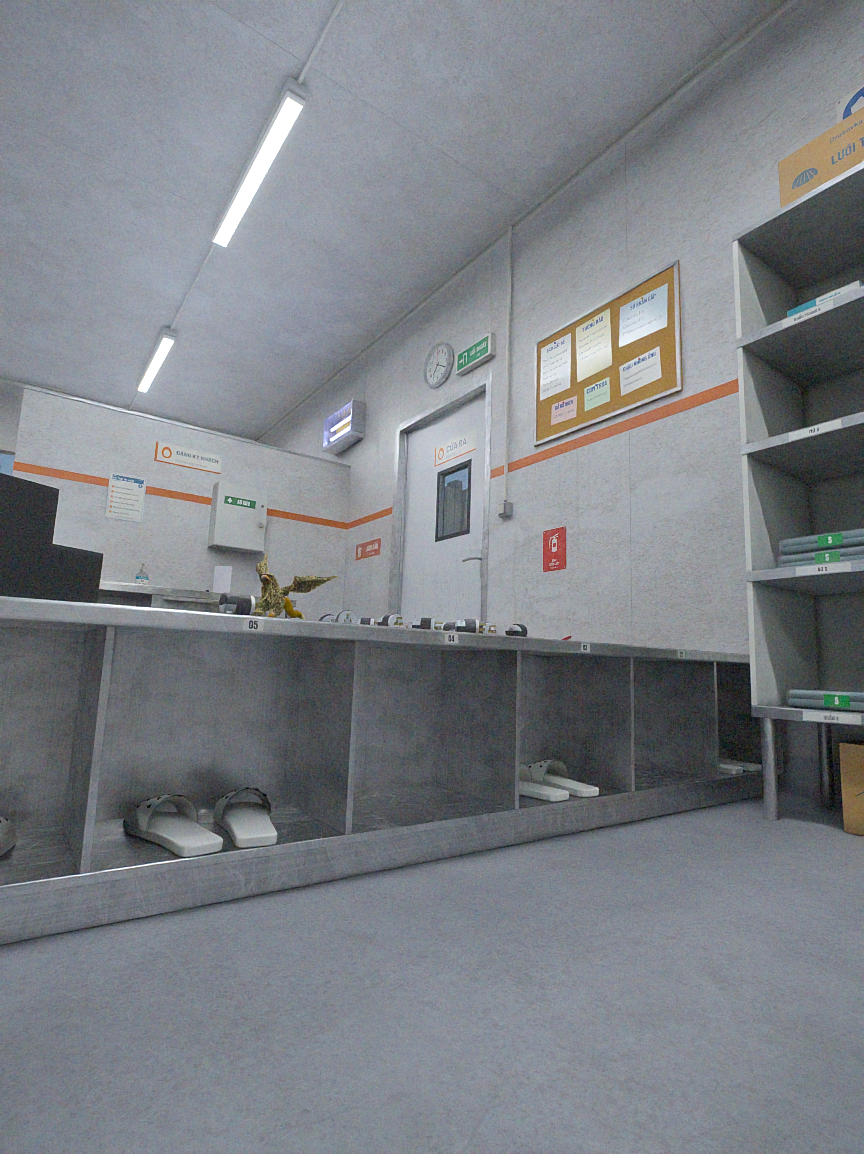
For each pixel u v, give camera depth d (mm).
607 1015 662
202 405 6237
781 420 1910
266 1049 583
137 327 4792
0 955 744
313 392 5843
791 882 1113
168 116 2904
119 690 1095
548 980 733
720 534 2293
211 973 721
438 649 1458
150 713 1122
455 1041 607
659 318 2615
